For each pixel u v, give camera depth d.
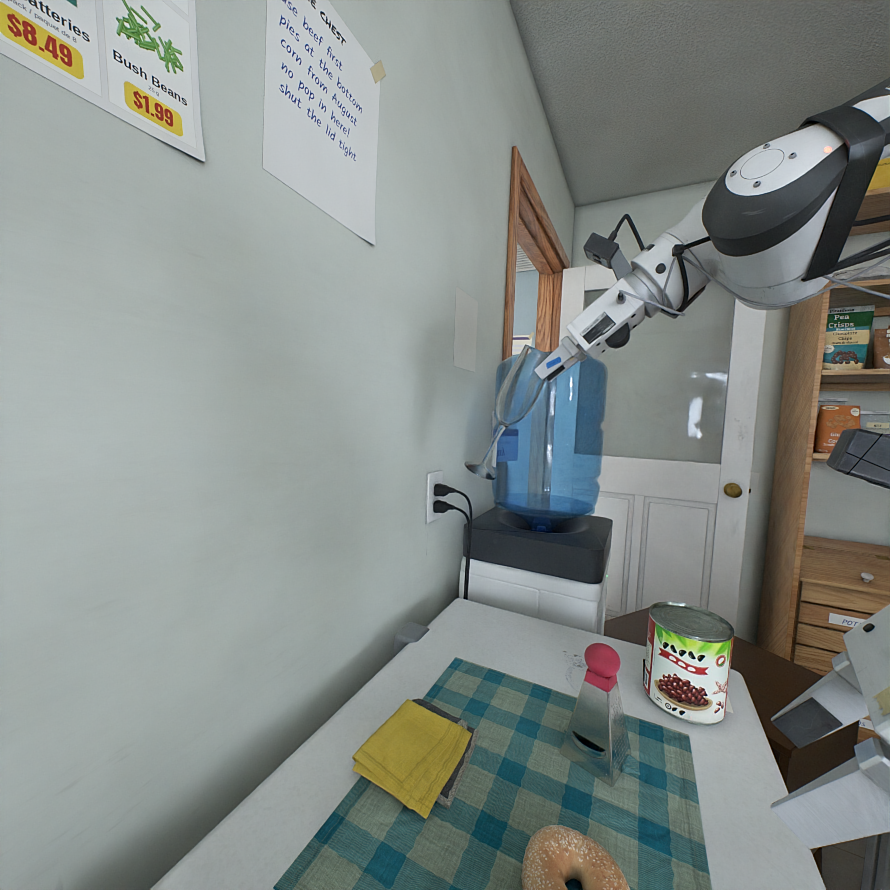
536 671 0.609
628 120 1.574
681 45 1.253
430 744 0.443
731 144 1.689
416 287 0.792
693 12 1.151
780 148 0.348
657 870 0.344
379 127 0.656
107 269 0.342
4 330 0.290
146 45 0.356
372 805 0.392
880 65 1.298
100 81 0.329
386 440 0.734
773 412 1.889
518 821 0.382
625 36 1.230
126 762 0.381
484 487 1.220
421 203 0.788
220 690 0.465
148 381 0.376
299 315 0.533
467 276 1.006
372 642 0.737
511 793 0.410
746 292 0.443
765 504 1.922
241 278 0.454
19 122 0.290
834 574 1.574
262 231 0.474
